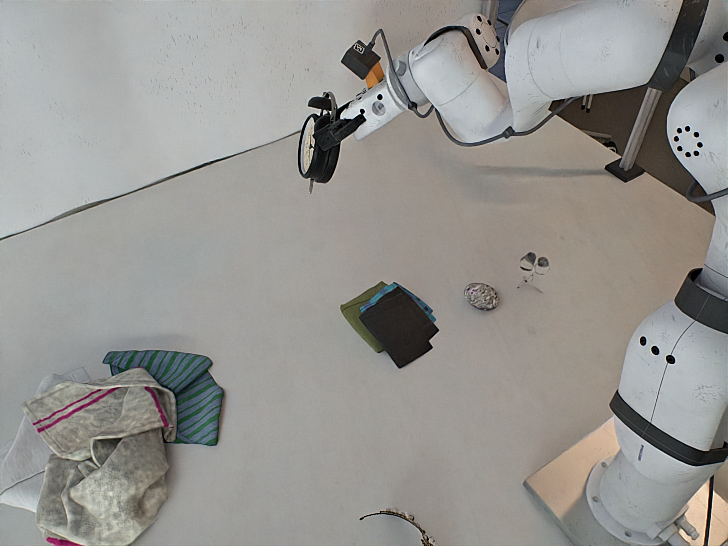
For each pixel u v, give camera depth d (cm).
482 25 79.5
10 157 113.6
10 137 111.7
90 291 112.7
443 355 103.0
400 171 136.6
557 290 112.8
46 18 102.9
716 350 50.7
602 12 53.6
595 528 82.0
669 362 52.8
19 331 106.5
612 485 80.0
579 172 136.4
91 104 115.8
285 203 129.3
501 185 133.3
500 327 107.0
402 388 98.7
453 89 74.9
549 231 123.5
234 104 132.7
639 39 51.6
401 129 147.6
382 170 136.9
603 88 57.5
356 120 90.6
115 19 109.5
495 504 85.9
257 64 129.6
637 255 118.9
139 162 129.2
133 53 114.9
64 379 98.7
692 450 55.6
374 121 90.1
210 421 93.0
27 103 110.3
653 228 124.1
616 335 105.8
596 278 114.8
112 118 119.9
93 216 126.6
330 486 87.7
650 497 74.4
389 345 101.4
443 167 137.6
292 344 104.6
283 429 93.8
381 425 94.2
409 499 86.4
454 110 76.8
